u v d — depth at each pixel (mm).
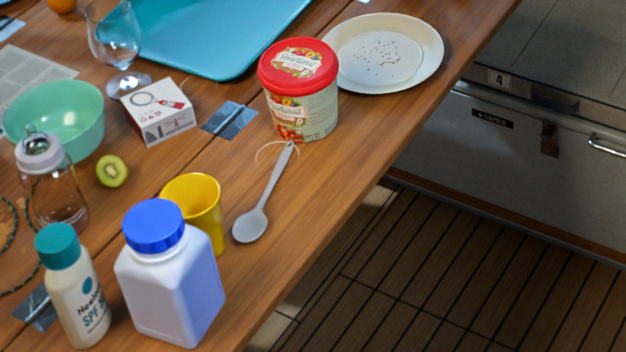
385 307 2134
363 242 2282
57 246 1093
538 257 2219
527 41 2041
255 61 1582
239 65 1581
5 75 1594
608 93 1918
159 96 1476
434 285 2173
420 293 2158
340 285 2184
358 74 1547
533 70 1980
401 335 2077
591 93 1923
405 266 2217
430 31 1605
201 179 1274
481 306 2125
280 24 1658
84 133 1379
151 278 1110
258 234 1302
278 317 2125
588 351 2026
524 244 2250
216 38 1637
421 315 2114
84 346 1179
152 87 1492
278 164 1401
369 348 2056
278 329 2101
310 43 1438
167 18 1686
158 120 1437
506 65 1997
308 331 2095
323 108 1414
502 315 2104
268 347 2068
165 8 1708
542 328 2074
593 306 2111
